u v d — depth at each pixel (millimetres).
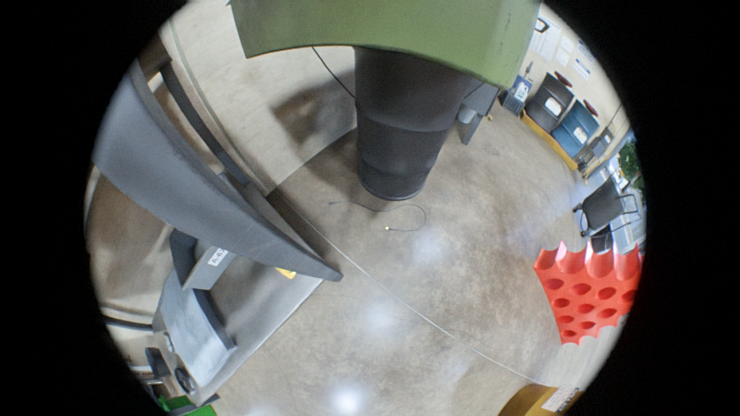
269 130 620
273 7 74
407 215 804
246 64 320
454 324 576
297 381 457
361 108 474
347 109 921
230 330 367
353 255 721
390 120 436
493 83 75
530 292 592
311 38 121
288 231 530
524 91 1143
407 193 793
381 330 582
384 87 348
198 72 197
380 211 808
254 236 126
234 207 93
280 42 142
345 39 109
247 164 641
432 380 460
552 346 378
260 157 674
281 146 738
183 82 174
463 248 727
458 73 267
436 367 491
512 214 808
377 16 72
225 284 438
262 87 446
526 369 367
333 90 732
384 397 433
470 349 511
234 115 436
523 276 639
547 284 576
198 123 287
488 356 477
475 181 906
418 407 391
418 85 311
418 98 346
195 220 69
